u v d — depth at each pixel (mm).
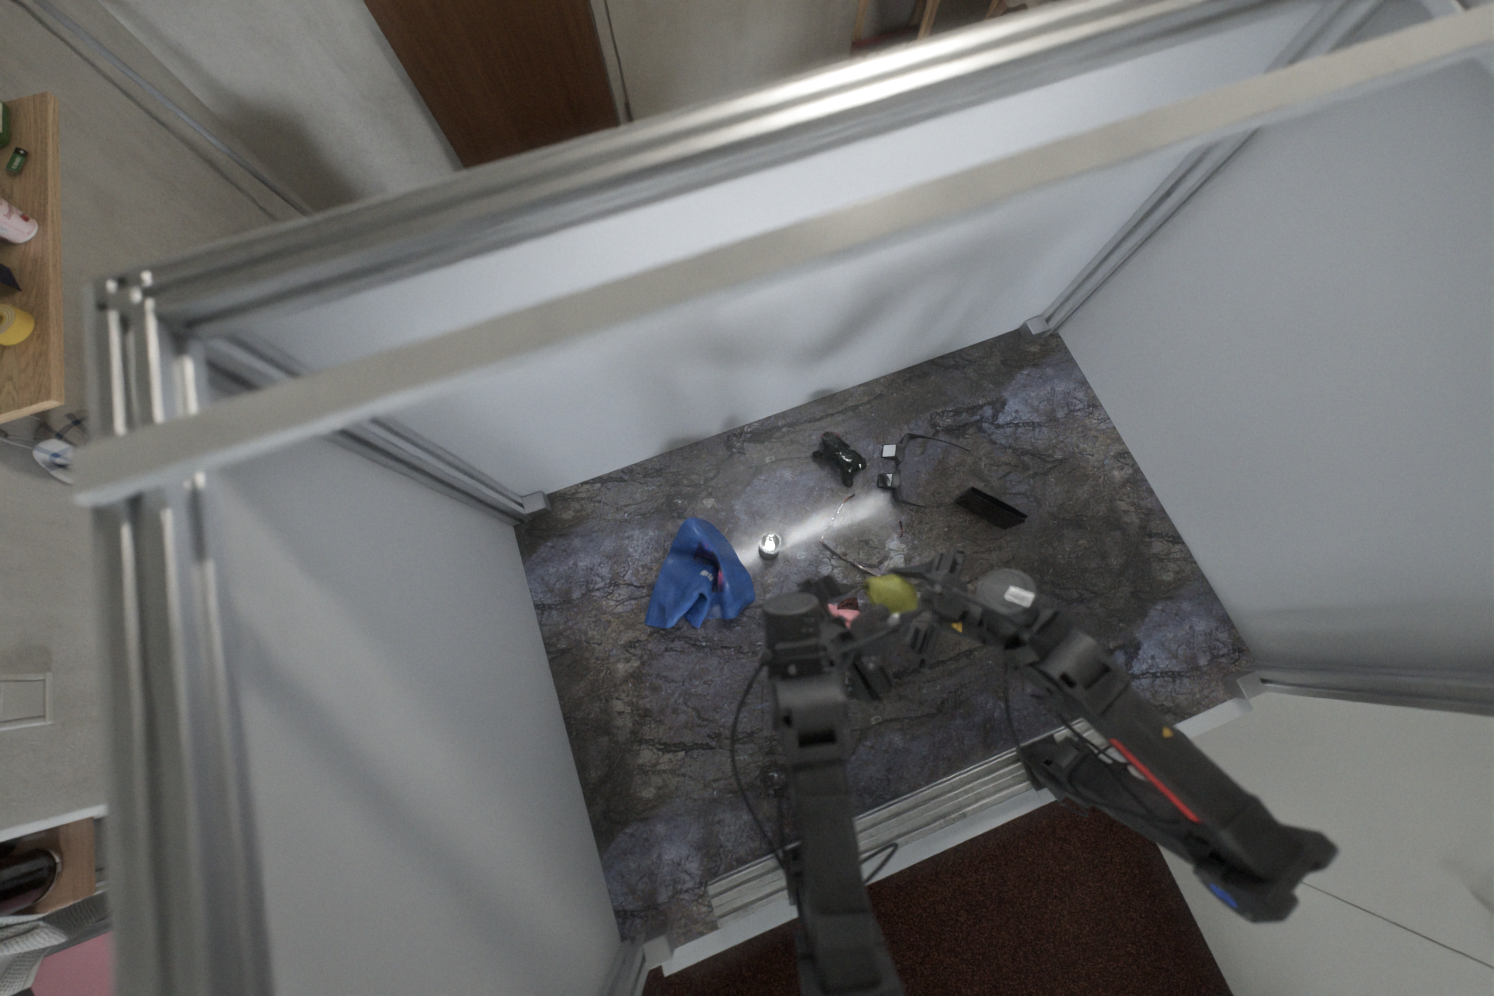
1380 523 743
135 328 383
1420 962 995
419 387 354
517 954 604
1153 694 987
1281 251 744
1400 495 712
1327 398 752
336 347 532
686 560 1049
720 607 1025
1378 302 666
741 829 925
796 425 1130
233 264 401
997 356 1175
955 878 1690
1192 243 853
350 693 499
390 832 487
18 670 838
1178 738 550
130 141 1400
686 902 896
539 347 362
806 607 579
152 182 1425
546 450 906
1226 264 817
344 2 1636
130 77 1386
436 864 530
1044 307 1133
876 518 1076
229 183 1729
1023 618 601
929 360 1172
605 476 1098
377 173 2133
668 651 1005
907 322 957
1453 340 616
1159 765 543
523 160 425
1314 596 862
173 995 284
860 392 1151
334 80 1806
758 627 1017
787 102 445
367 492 635
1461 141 561
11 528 889
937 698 984
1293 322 760
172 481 350
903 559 1053
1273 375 808
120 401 369
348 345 535
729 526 1070
